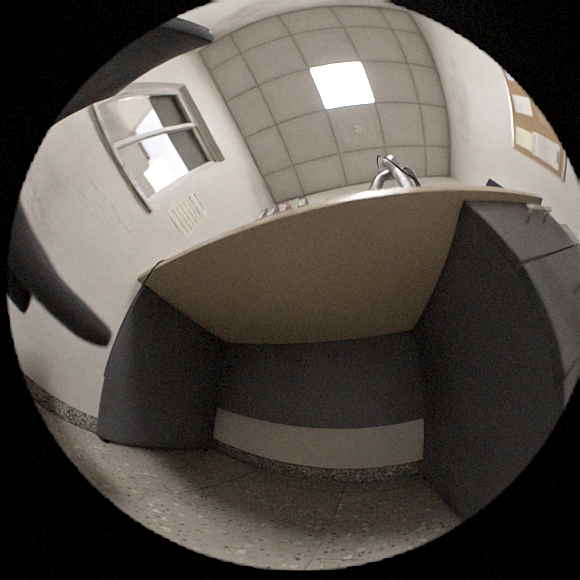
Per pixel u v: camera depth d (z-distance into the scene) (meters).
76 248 0.225
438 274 0.373
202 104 0.796
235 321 0.672
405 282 0.410
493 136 0.423
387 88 0.861
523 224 0.110
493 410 0.096
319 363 0.714
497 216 0.148
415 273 0.380
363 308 0.522
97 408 0.159
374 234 0.307
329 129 1.429
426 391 0.441
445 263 0.333
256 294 0.497
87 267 0.281
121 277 0.441
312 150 1.662
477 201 0.187
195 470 0.270
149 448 0.252
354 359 0.673
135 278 0.511
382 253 0.342
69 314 0.055
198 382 0.660
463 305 0.265
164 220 0.679
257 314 0.600
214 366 0.798
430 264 0.349
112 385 0.256
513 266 0.111
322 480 0.362
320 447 0.491
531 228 0.095
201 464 0.335
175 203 0.746
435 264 0.347
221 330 0.788
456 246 0.269
